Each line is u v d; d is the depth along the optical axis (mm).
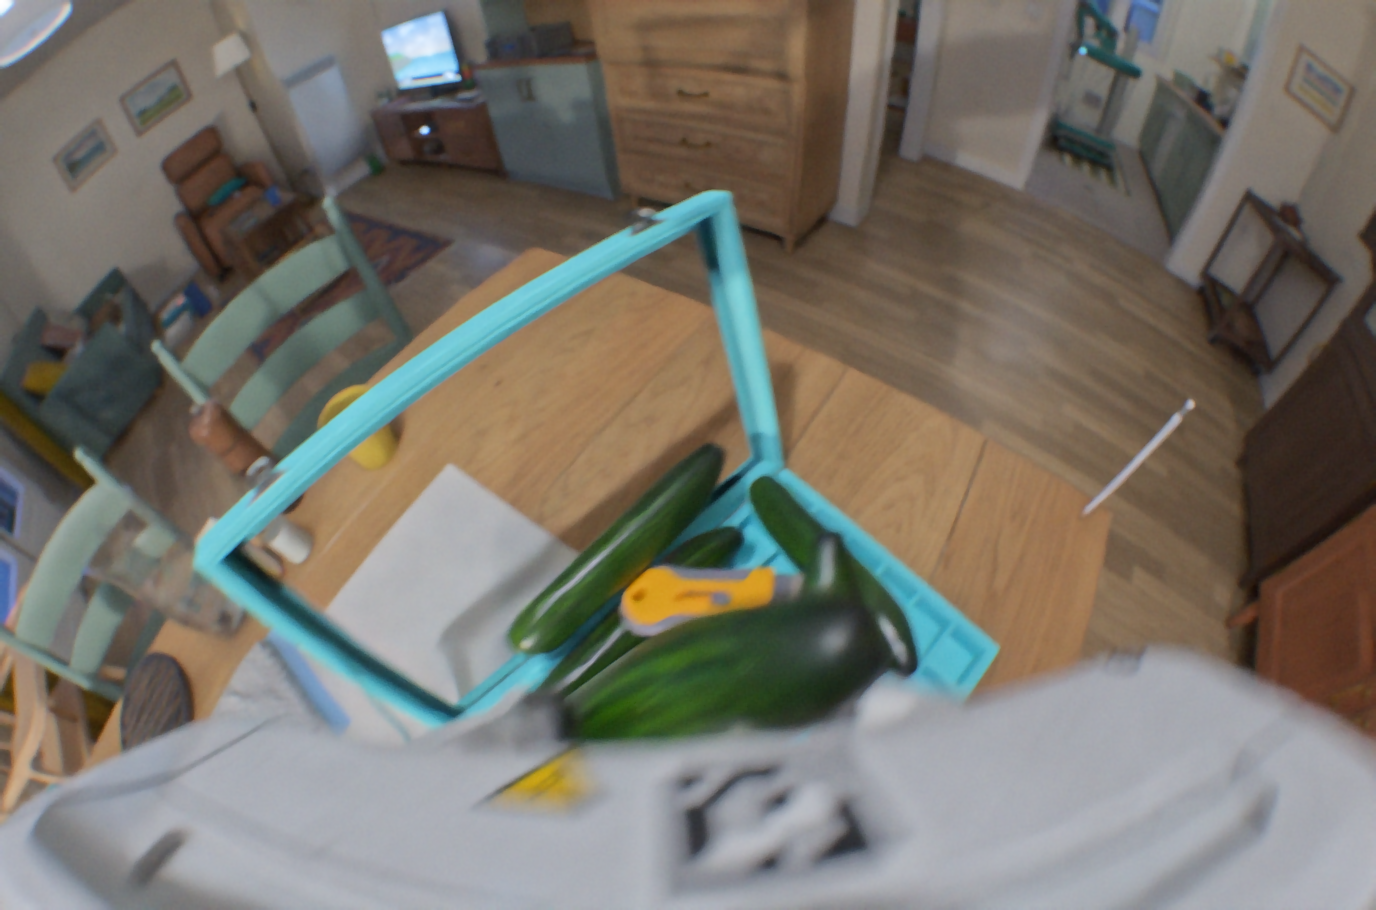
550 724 105
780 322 1661
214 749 55
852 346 1586
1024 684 345
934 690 94
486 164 2393
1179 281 1854
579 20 1764
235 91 2236
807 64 1189
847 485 459
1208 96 1541
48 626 329
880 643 86
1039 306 1690
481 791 59
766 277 1801
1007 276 1794
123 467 1619
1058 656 353
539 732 105
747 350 354
